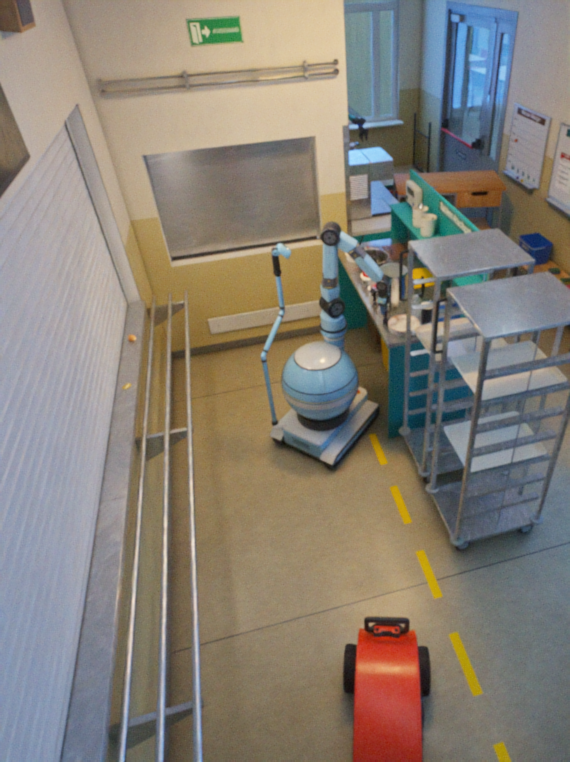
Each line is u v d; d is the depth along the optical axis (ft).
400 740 5.838
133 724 5.842
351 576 9.897
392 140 24.966
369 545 10.402
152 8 10.615
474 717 8.000
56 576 5.960
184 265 13.926
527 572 9.816
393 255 14.052
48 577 5.759
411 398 12.052
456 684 8.367
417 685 6.152
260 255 14.310
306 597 9.605
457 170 22.033
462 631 9.014
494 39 17.409
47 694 5.285
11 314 6.098
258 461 12.247
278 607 9.477
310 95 12.291
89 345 8.801
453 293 7.847
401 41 22.578
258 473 11.962
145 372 11.348
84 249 9.598
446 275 8.296
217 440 12.827
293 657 8.788
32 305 6.733
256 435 12.912
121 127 11.692
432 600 9.467
